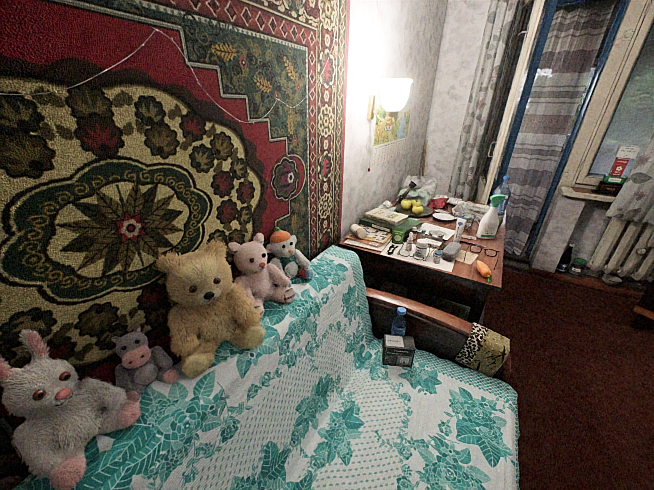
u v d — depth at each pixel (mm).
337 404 1086
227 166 793
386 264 1467
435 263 1344
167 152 643
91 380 569
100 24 490
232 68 730
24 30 418
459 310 1750
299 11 887
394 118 1883
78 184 517
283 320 879
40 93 441
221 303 740
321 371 1028
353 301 1230
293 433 898
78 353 584
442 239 1546
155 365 670
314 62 1013
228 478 691
